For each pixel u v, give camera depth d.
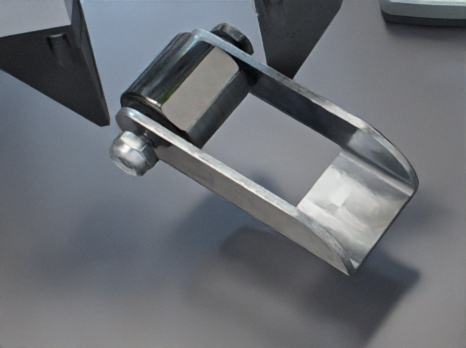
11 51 0.498
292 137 0.592
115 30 0.632
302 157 0.585
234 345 0.535
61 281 0.556
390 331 0.535
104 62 0.621
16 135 0.600
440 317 0.537
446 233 0.560
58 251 0.564
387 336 0.534
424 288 0.545
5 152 0.595
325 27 0.519
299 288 0.548
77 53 0.506
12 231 0.571
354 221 0.523
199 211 0.572
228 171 0.506
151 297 0.549
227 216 0.570
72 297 0.551
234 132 0.595
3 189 0.584
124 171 0.586
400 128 0.591
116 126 0.600
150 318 0.544
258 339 0.536
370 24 0.626
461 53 0.614
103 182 0.583
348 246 0.517
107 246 0.564
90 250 0.564
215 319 0.542
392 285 0.547
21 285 0.556
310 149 0.587
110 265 0.559
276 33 0.517
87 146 0.594
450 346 0.530
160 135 0.515
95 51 0.625
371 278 0.549
